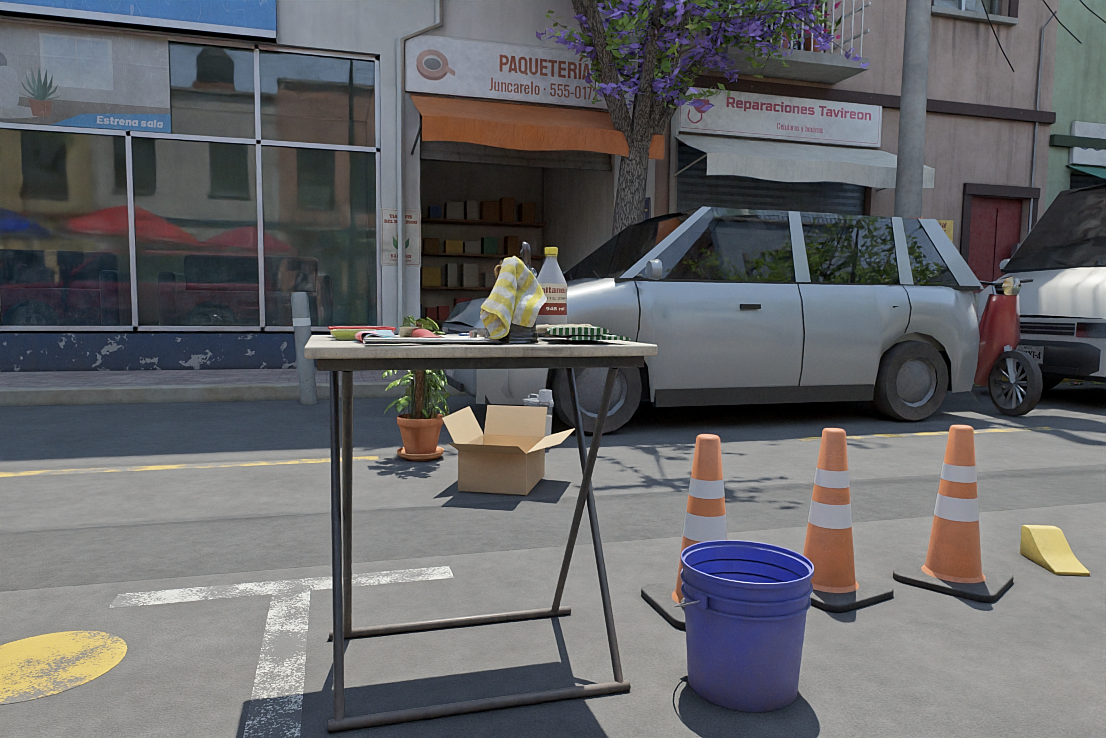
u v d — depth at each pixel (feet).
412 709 4.714
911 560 7.619
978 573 7.067
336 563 4.967
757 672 4.807
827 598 6.594
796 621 4.847
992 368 19.243
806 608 4.897
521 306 4.724
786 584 4.727
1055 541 7.794
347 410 4.590
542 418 11.652
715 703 4.940
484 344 4.638
